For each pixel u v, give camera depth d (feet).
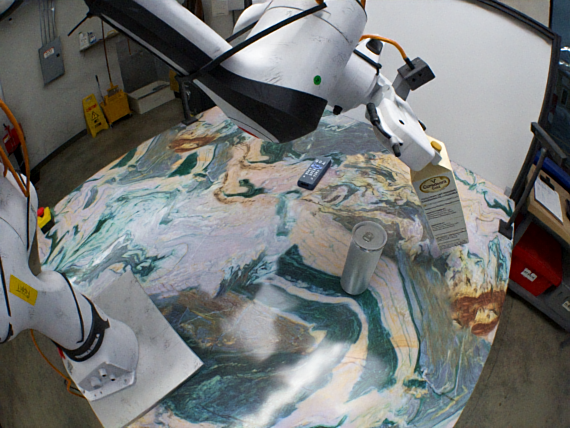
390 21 2.234
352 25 0.604
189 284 1.745
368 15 2.352
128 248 1.968
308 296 1.676
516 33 1.193
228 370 1.318
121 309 1.510
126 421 0.915
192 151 2.991
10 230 0.506
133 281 1.686
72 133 9.173
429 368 1.226
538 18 1.383
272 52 0.578
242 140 3.103
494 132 2.143
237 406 1.152
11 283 0.429
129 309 1.518
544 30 0.824
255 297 1.680
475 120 2.261
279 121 0.645
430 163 1.170
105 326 1.081
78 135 9.522
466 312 1.457
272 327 1.527
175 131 3.432
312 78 0.622
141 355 1.287
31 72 5.320
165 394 1.122
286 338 1.472
